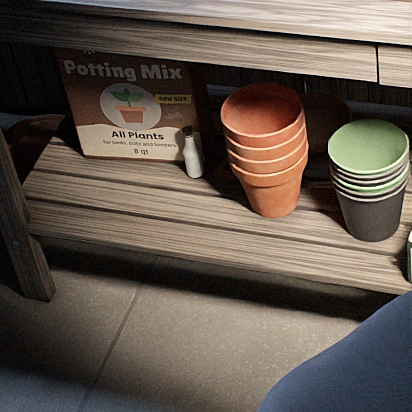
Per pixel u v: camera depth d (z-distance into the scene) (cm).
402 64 193.3
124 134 262.5
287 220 249.0
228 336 261.0
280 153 233.9
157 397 252.4
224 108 237.5
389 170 226.3
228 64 206.1
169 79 248.2
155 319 267.2
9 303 276.6
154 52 209.9
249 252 244.3
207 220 252.2
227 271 274.0
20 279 272.1
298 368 137.4
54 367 261.8
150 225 253.6
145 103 254.2
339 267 238.2
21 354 265.6
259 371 253.4
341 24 190.5
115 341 264.7
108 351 263.0
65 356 263.5
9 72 313.0
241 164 237.7
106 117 259.9
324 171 257.5
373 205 231.7
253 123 244.8
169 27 204.6
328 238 244.0
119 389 255.2
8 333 270.3
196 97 252.3
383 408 121.9
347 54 196.0
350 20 190.9
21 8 213.0
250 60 203.8
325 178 256.0
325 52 197.2
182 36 205.1
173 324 265.5
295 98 237.9
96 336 266.2
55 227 257.1
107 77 251.6
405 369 124.2
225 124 233.8
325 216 248.3
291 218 249.3
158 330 264.9
